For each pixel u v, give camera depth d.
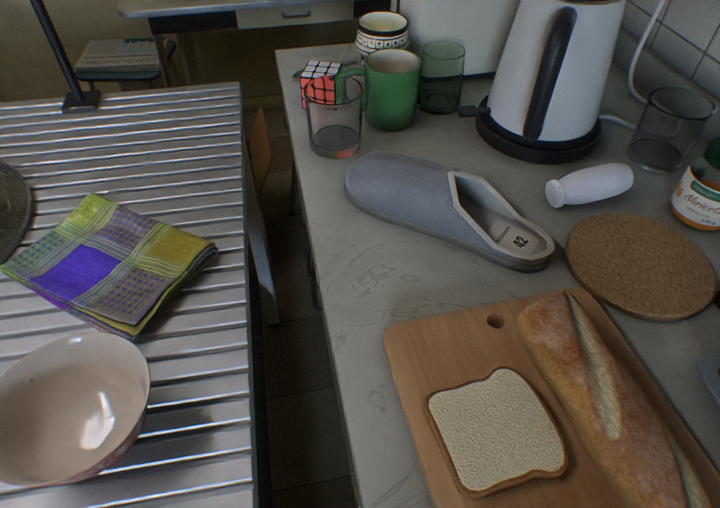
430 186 0.588
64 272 0.652
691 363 0.496
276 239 1.833
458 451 0.409
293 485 1.251
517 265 0.570
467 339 0.497
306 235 1.847
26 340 0.598
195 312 0.638
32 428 0.496
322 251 0.598
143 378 0.497
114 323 0.594
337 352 0.505
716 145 0.578
